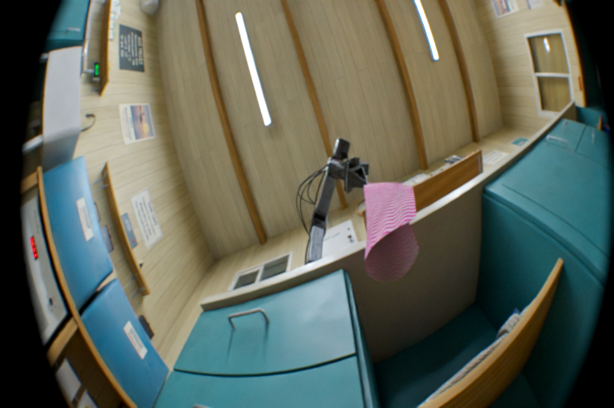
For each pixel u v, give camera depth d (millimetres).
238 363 370
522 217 318
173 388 303
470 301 624
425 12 1779
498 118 2037
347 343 339
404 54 1940
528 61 1063
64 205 311
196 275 2055
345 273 560
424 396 454
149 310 1184
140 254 1272
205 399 282
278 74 2017
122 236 1025
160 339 1185
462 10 1696
